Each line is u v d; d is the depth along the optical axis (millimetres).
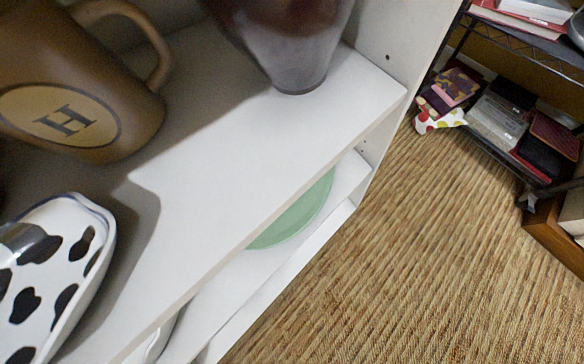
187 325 235
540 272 580
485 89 776
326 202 313
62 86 97
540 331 511
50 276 98
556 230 557
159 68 148
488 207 682
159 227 117
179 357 220
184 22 235
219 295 250
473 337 507
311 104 169
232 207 123
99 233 107
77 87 102
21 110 90
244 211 122
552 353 489
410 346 499
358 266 592
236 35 103
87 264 101
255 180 132
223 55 206
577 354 487
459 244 622
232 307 244
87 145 117
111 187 130
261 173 135
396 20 153
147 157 142
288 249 278
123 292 100
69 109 102
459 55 916
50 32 91
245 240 116
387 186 725
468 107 778
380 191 715
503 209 679
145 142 143
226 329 481
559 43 466
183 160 140
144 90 141
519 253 607
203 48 213
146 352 194
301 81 154
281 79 148
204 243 112
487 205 686
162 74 150
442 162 776
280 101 171
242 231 115
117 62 124
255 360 486
